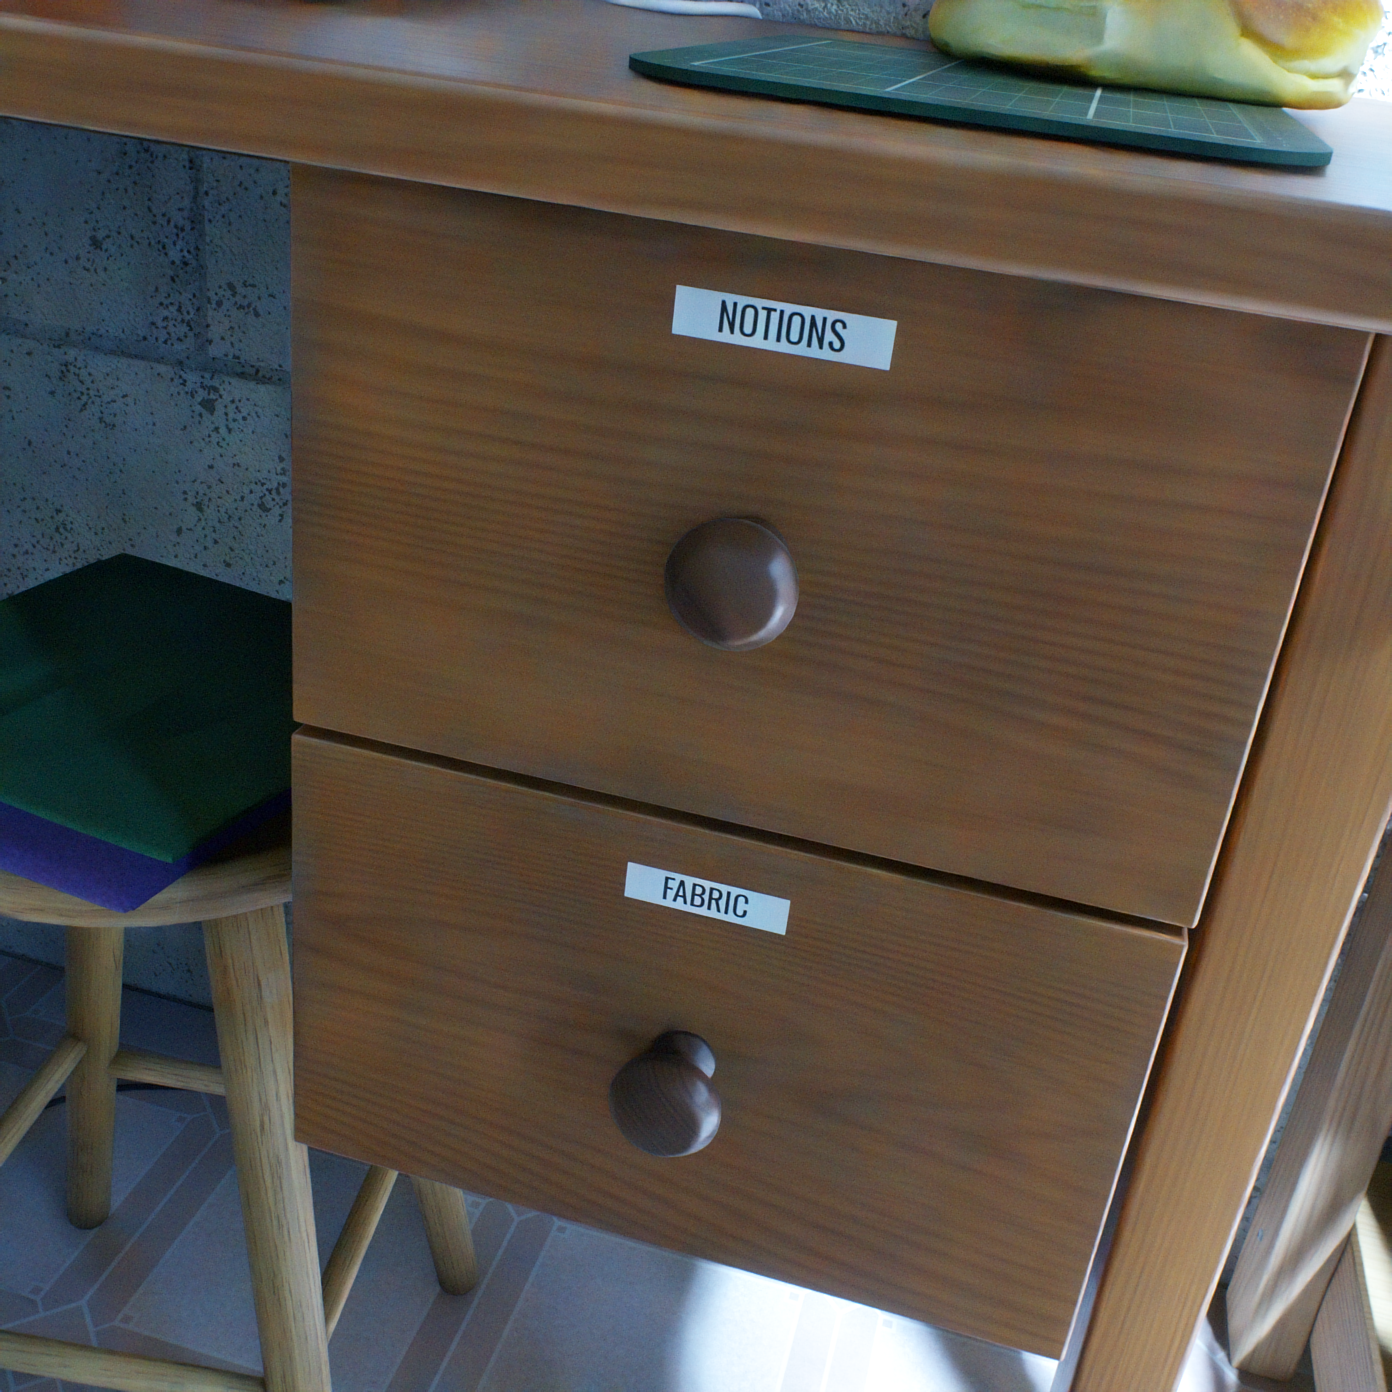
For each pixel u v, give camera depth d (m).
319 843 0.478
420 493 0.420
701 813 0.438
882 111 0.376
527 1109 0.500
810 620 0.405
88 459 1.012
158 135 0.361
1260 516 0.365
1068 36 0.477
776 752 0.424
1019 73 0.510
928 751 0.412
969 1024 0.443
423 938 0.482
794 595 0.375
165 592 0.745
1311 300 0.311
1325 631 0.382
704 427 0.392
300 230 0.398
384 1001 0.497
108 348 0.980
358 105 0.345
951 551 0.388
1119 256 0.317
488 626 0.431
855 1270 0.491
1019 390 0.368
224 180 0.908
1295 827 0.404
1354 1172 0.900
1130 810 0.403
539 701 0.437
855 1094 0.463
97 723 0.624
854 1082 0.462
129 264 0.948
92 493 1.022
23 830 0.562
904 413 0.377
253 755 0.614
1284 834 0.406
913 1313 0.492
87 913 0.570
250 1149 0.657
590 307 0.387
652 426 0.395
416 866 0.472
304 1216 0.676
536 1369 0.923
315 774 0.467
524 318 0.392
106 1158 0.946
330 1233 0.999
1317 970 0.419
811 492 0.391
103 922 0.574
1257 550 0.368
